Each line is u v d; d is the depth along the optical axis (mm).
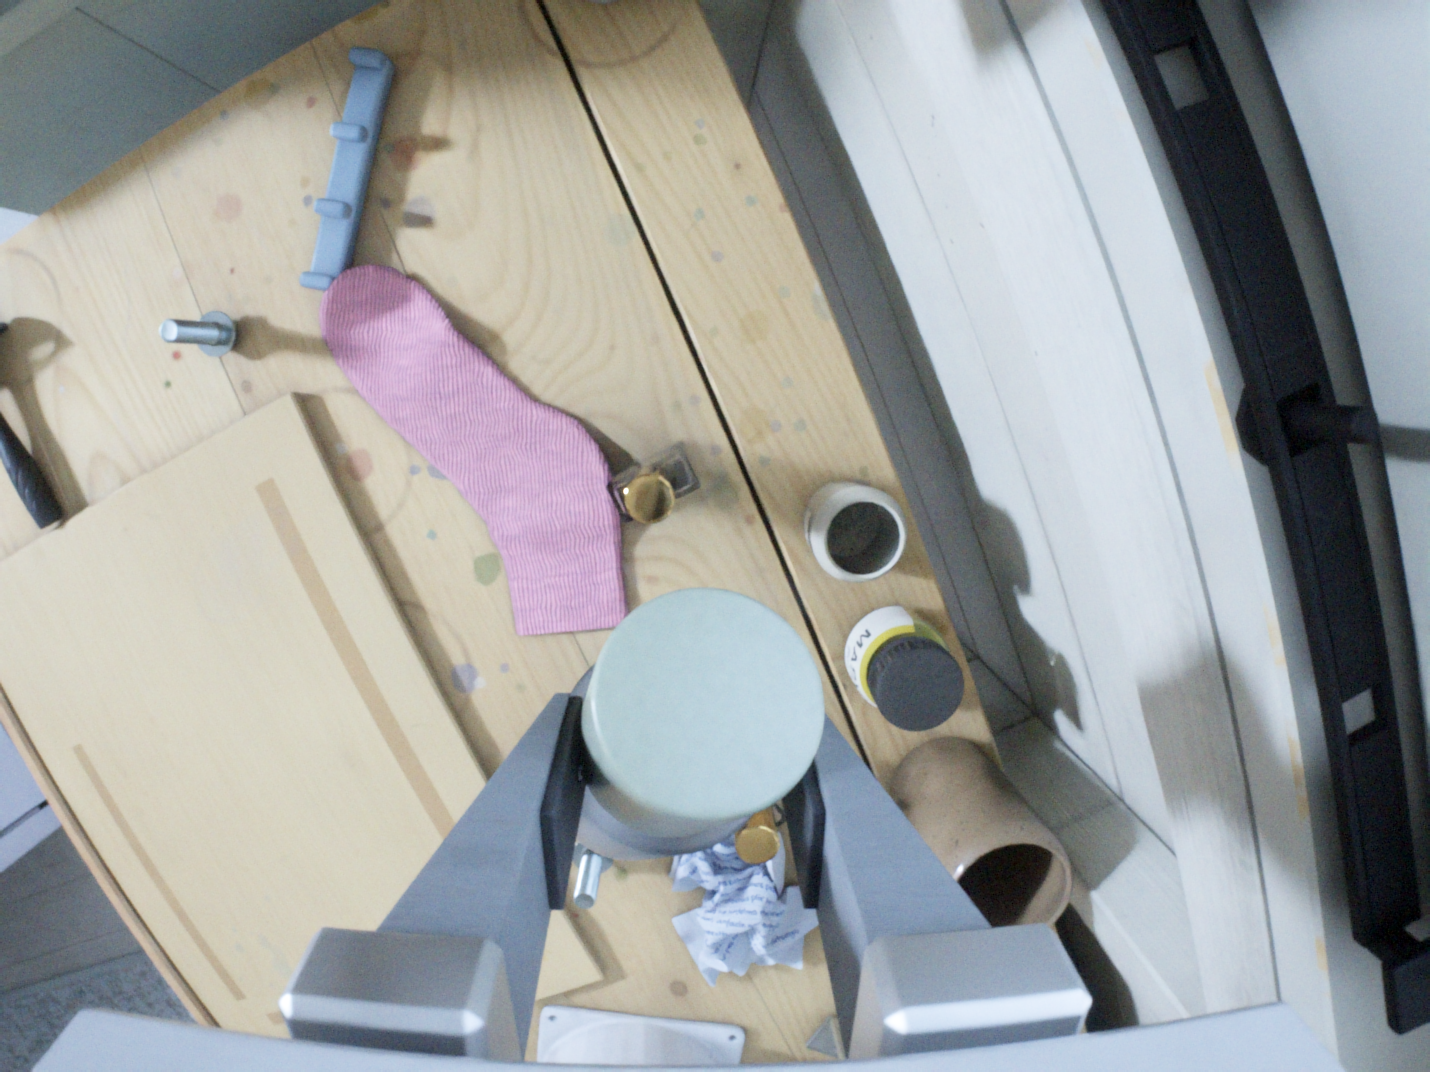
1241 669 147
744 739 104
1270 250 112
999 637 515
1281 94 114
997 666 553
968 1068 53
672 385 390
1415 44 84
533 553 397
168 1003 1308
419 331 376
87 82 355
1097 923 341
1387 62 89
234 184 366
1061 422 185
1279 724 138
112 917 1277
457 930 75
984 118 155
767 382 390
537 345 385
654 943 448
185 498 386
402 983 64
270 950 438
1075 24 114
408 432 387
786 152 520
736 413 393
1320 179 110
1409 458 115
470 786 417
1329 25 95
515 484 391
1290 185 117
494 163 368
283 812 420
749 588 409
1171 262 120
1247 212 111
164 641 400
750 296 382
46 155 393
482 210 372
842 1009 85
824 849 100
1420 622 125
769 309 384
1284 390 116
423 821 421
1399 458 117
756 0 379
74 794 418
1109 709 357
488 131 365
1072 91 124
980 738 427
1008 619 475
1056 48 122
